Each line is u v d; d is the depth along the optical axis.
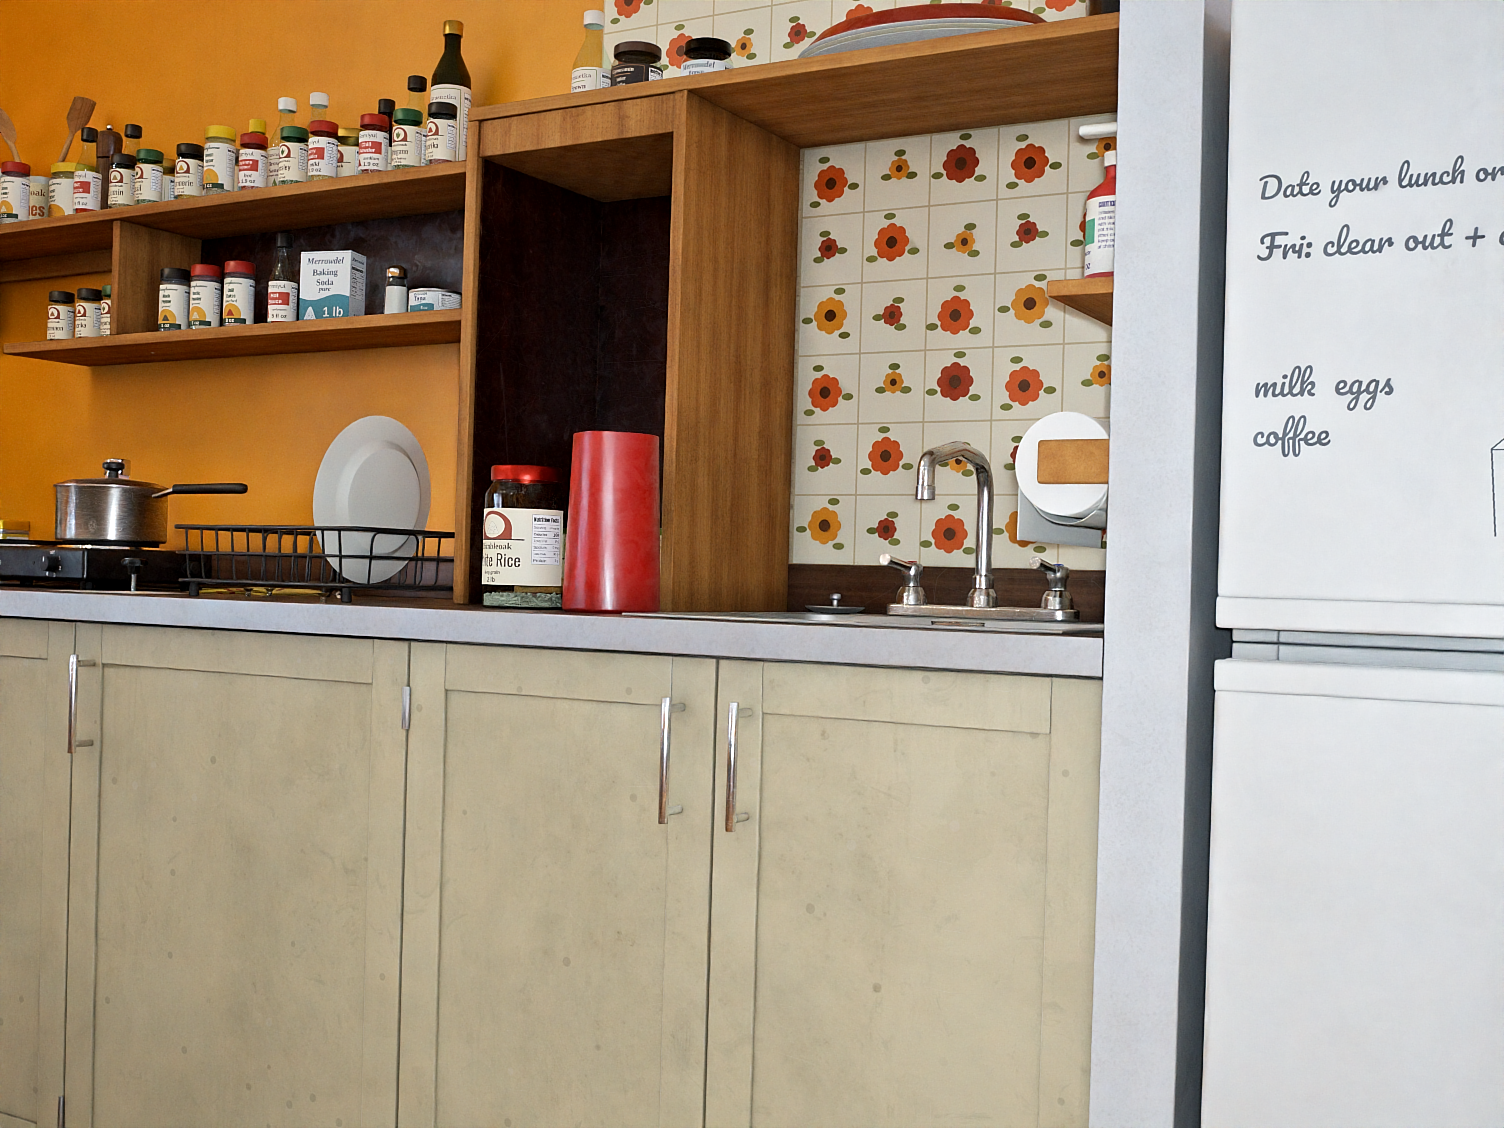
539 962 1.885
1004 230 2.237
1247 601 1.441
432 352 2.751
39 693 2.331
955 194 2.274
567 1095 1.862
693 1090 1.774
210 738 2.157
